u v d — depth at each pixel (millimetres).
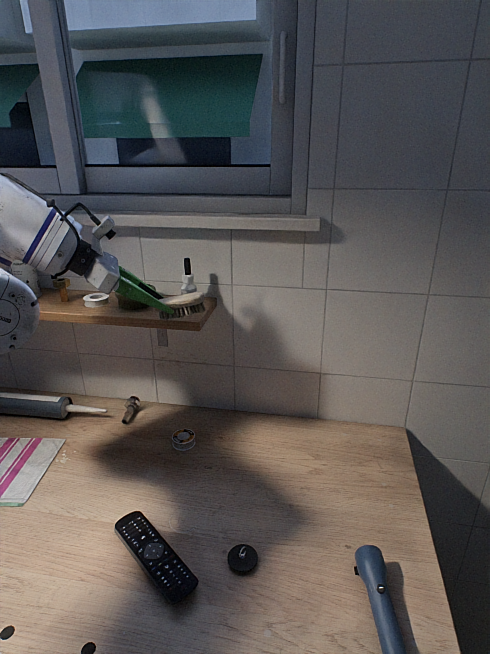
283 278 898
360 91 736
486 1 658
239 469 867
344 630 584
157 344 1023
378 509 771
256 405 1042
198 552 695
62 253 650
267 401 1032
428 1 671
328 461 885
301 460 889
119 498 801
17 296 513
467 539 1092
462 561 1126
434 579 649
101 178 920
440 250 818
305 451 914
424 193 783
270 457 898
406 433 997
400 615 601
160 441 949
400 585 641
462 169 756
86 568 672
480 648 1247
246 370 1007
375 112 745
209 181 881
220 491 814
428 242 816
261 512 768
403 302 872
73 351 1077
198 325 822
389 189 792
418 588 637
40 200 648
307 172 809
